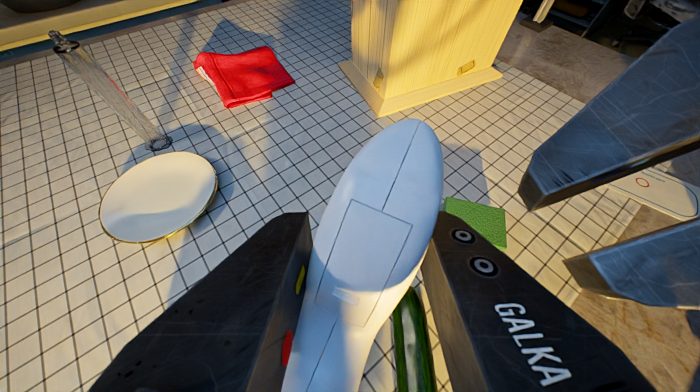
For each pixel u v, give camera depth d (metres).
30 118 0.438
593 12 2.284
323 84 0.502
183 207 0.336
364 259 0.083
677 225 0.070
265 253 0.085
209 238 0.321
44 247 0.312
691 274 0.060
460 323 0.064
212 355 0.056
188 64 0.535
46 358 0.250
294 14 0.669
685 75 0.072
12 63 0.531
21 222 0.330
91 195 0.354
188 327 0.063
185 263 0.304
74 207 0.343
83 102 0.463
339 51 0.571
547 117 0.457
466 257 0.082
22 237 0.319
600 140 0.076
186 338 0.060
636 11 0.101
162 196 0.346
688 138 0.067
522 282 0.073
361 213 0.082
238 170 0.382
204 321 0.064
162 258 0.306
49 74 0.509
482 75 0.505
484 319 0.063
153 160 0.369
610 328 0.272
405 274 0.084
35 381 0.240
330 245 0.087
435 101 0.478
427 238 0.082
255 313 0.065
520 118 0.454
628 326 0.273
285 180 0.373
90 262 0.303
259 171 0.381
